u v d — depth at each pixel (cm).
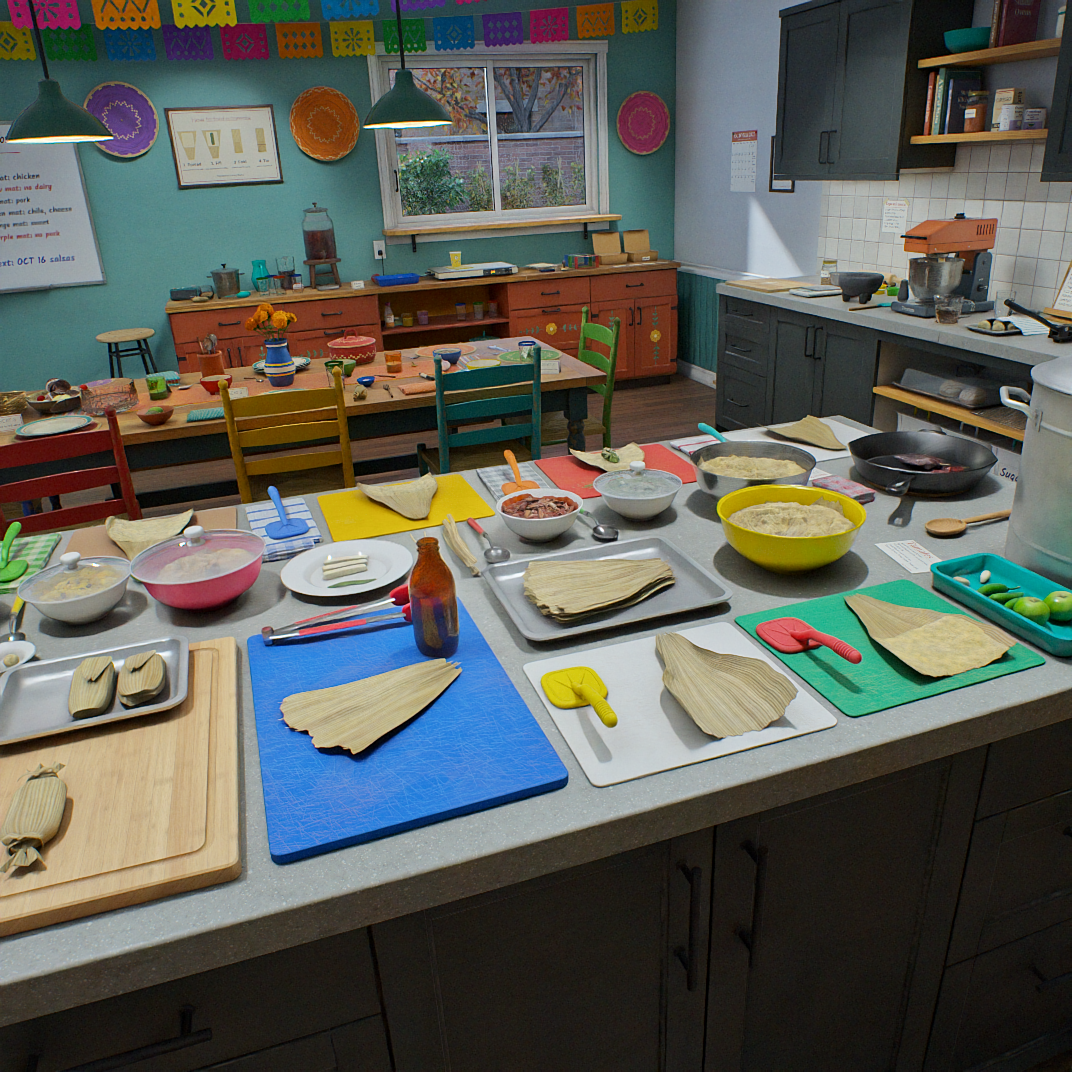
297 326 540.6
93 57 484.2
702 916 101.9
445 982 93.2
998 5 327.1
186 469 507.1
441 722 99.7
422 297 605.1
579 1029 103.2
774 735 95.9
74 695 101.9
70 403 329.7
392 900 80.3
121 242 534.4
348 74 541.8
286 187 553.5
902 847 110.9
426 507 165.4
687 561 134.7
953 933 120.8
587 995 101.4
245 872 80.8
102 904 76.5
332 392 309.1
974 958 125.1
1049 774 114.6
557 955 97.3
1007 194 363.7
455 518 160.2
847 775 94.6
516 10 559.6
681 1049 110.0
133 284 544.9
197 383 362.2
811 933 111.1
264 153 542.3
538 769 91.1
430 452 365.7
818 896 108.8
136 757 94.7
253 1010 85.2
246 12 512.3
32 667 110.1
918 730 96.2
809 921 110.1
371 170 566.2
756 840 100.2
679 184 629.2
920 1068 131.6
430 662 110.3
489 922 92.1
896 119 373.9
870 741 94.7
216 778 90.8
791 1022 116.9
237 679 110.9
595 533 148.4
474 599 130.6
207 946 75.4
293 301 533.0
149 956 73.9
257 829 86.2
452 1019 95.6
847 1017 121.0
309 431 312.1
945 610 120.0
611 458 184.3
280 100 534.8
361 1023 90.5
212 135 529.5
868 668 107.4
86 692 102.3
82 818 85.7
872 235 446.4
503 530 154.9
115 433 270.8
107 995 73.9
